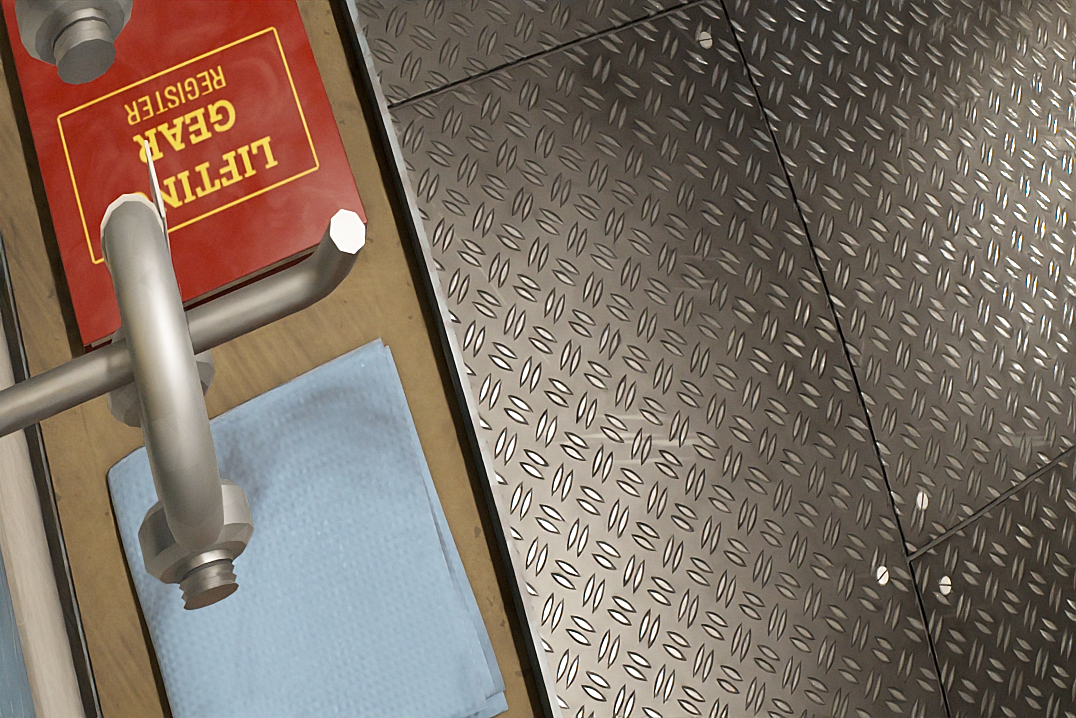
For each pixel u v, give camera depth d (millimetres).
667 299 1190
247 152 664
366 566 617
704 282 1194
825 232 1207
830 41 1264
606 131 1237
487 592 619
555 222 1212
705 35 1264
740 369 1171
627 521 1135
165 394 267
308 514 625
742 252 1202
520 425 1161
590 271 1199
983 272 1193
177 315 271
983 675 1082
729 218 1211
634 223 1211
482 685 602
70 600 704
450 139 1236
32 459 672
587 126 1239
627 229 1210
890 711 1079
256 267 648
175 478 272
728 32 1266
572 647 1107
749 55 1259
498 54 1260
